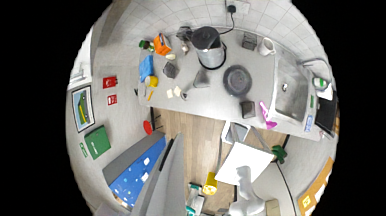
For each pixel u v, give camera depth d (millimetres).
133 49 463
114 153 788
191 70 481
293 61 211
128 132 1167
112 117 769
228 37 345
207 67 437
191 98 539
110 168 567
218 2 131
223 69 427
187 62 470
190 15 239
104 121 600
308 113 244
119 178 572
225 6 148
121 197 467
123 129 1038
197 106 544
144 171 1179
